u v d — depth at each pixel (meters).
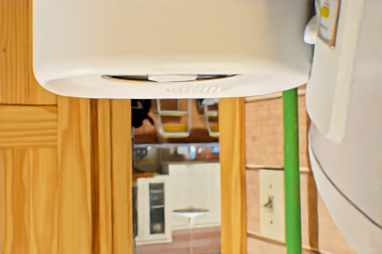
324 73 0.136
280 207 0.883
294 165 0.782
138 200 8.660
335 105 0.129
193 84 0.238
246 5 0.164
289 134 0.783
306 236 0.832
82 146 1.869
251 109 0.970
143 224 8.686
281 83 0.215
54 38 0.166
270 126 0.917
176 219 8.972
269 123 0.919
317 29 0.142
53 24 0.167
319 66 0.140
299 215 0.783
